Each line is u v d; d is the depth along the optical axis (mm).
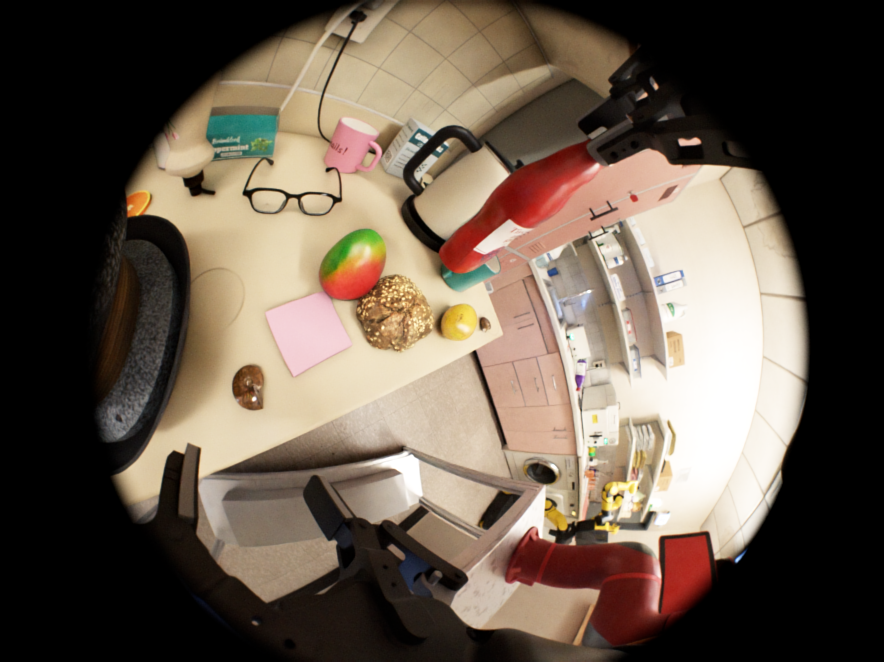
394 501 716
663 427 863
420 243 326
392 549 664
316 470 613
